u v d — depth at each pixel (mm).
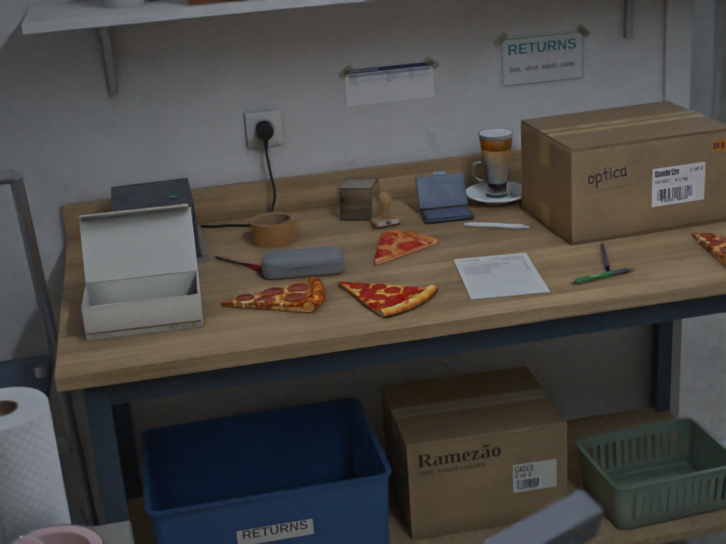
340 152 2715
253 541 2435
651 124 2452
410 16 2638
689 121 2455
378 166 2736
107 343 2080
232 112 2630
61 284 2686
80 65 2526
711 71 5548
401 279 2276
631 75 2798
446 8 2649
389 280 2275
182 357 2004
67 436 2576
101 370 1977
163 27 2535
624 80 2799
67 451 2560
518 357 3001
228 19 2558
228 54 2584
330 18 2603
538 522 803
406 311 2127
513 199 2624
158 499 2739
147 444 2677
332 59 2636
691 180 2409
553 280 2220
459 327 2088
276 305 2166
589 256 2325
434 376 2970
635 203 2393
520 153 2787
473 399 2686
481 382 2764
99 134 2586
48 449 1336
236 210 2690
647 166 2371
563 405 3079
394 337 2068
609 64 2777
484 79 2726
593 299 2125
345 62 2644
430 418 2615
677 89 2822
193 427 2709
